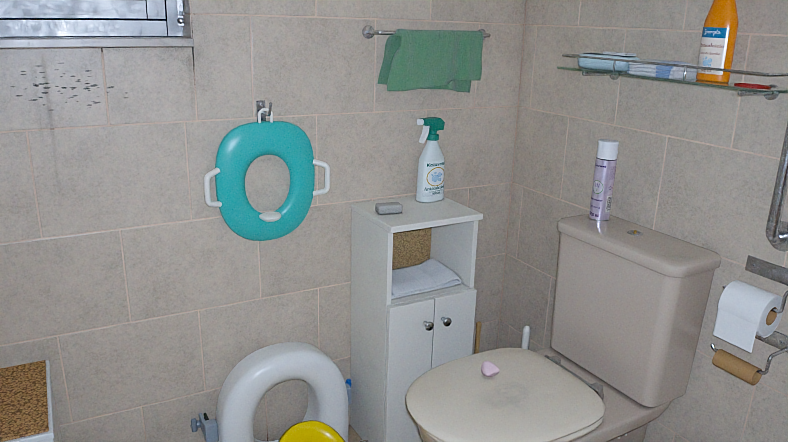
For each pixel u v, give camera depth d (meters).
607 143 1.585
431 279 1.834
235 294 1.724
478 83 1.925
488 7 1.865
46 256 1.456
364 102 1.753
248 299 1.748
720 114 1.412
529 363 1.583
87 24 1.448
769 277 1.351
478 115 1.959
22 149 1.368
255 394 1.660
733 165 1.400
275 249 1.746
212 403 1.784
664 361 1.441
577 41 1.766
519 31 1.945
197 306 1.679
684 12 1.457
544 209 1.979
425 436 1.401
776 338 1.352
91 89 1.404
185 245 1.616
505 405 1.402
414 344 1.769
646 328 1.446
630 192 1.671
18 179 1.381
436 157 1.822
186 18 1.502
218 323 1.724
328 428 1.712
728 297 1.327
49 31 1.413
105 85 1.418
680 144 1.516
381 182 1.854
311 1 1.598
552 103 1.887
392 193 1.884
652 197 1.610
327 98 1.696
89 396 1.600
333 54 1.668
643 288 1.438
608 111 1.702
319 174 1.748
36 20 1.394
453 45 1.756
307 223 1.772
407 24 1.750
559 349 1.725
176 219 1.586
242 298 1.738
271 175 1.679
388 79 1.702
